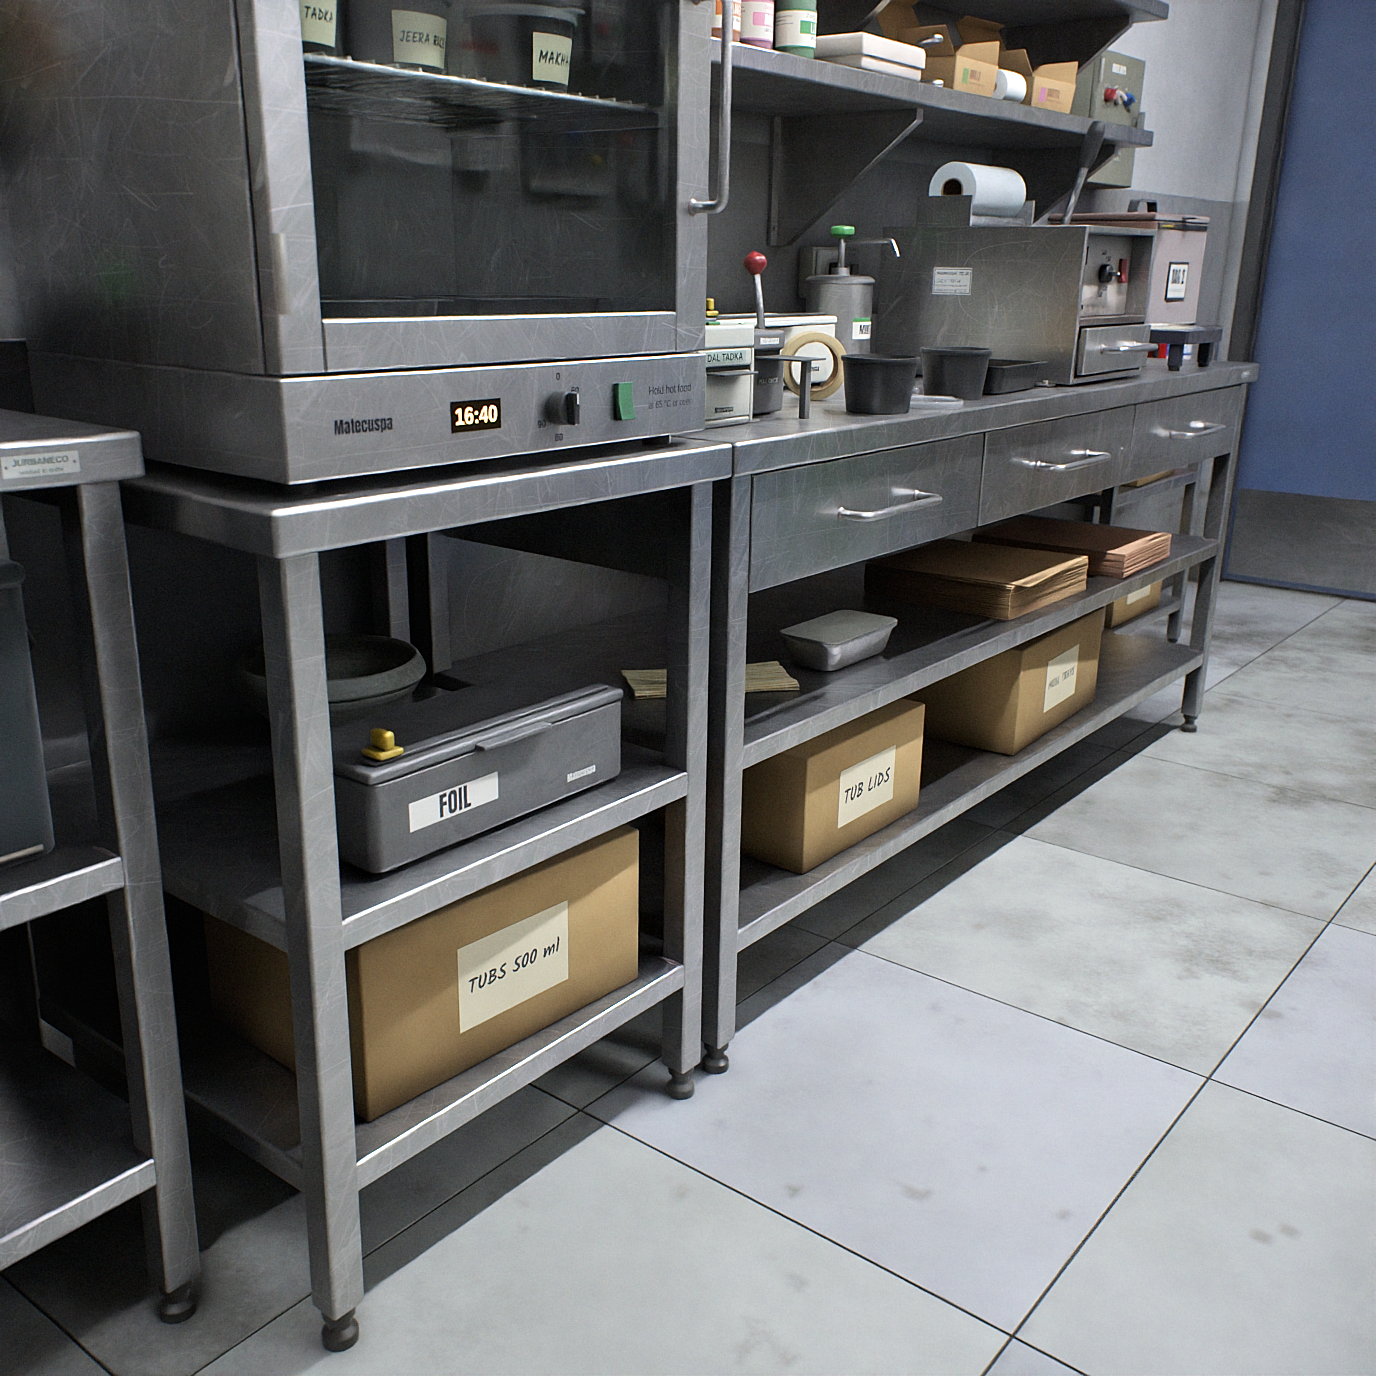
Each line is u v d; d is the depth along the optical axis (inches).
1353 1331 56.10
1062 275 91.02
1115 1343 55.08
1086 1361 54.15
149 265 46.09
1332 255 172.68
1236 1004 80.40
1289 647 156.75
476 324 48.98
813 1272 58.47
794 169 98.39
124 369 48.48
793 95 85.55
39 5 46.58
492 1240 60.04
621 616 92.77
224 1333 54.85
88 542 45.68
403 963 54.49
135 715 48.26
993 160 123.71
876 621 84.17
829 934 87.72
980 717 97.95
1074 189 102.39
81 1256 58.95
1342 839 104.04
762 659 83.30
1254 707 135.02
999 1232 61.11
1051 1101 70.68
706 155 57.05
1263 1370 54.00
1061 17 115.50
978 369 81.69
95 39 45.06
